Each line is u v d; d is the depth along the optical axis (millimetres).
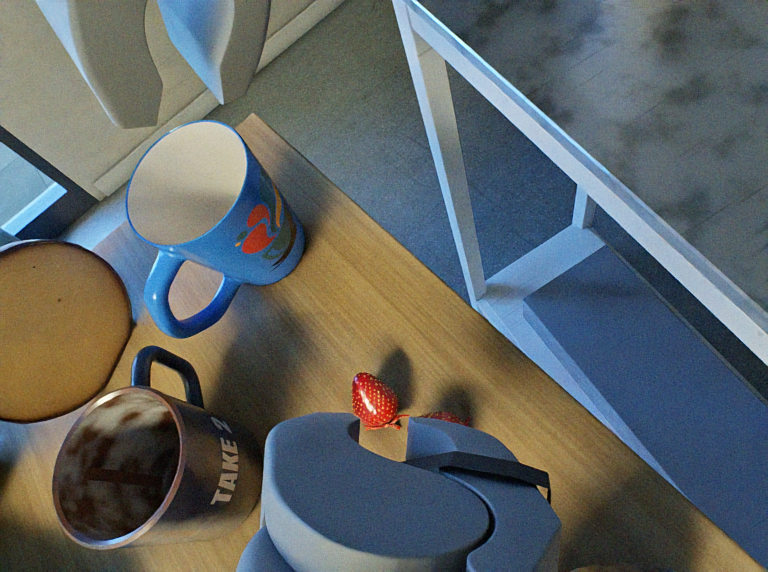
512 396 321
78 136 1801
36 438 402
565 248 1184
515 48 433
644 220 354
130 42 187
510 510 112
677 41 393
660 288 1304
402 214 1607
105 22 176
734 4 394
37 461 393
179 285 430
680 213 335
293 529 103
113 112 211
